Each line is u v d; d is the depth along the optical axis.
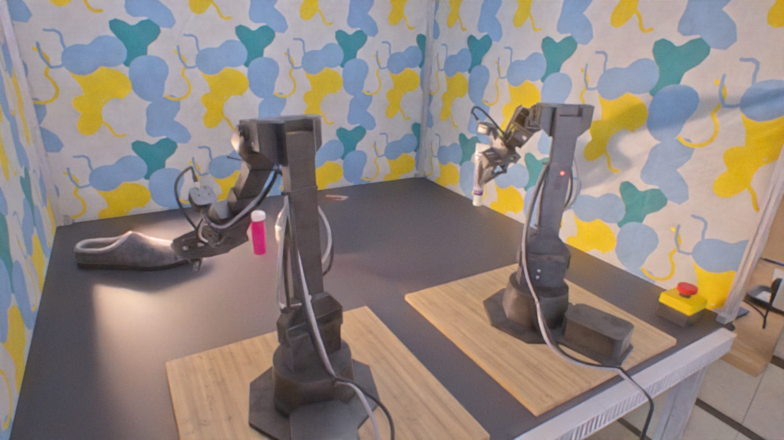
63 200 1.370
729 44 0.947
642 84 1.116
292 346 0.659
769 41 0.890
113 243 1.181
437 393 0.761
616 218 1.237
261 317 0.970
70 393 0.748
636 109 1.140
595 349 0.862
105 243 1.179
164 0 1.325
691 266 1.088
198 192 0.914
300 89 1.619
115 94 1.344
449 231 1.447
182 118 1.458
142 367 0.812
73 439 0.665
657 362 0.887
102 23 1.271
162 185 1.497
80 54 1.270
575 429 0.732
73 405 0.725
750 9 0.907
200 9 1.379
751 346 1.132
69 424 0.690
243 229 0.835
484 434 0.685
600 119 1.229
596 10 1.188
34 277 0.990
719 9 0.952
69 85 1.281
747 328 1.205
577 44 1.252
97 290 1.045
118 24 1.290
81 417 0.703
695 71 1.011
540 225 0.891
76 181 1.370
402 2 1.701
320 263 0.664
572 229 1.369
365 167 1.868
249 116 1.562
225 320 0.955
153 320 0.945
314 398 0.669
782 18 0.867
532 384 0.789
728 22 0.943
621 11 1.131
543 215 0.893
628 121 1.163
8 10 1.155
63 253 1.208
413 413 0.718
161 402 0.738
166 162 1.479
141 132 1.413
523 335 0.906
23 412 0.708
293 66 1.579
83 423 0.693
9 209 0.896
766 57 0.898
